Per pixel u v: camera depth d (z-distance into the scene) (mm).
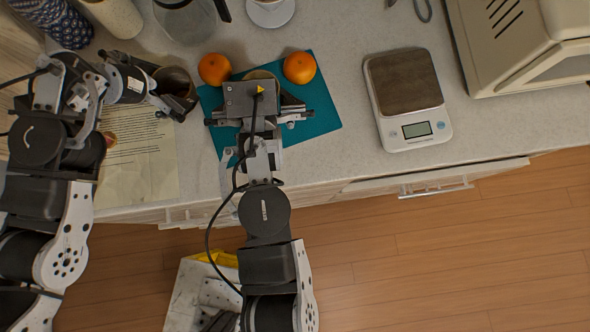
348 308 1406
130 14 626
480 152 620
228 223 947
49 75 381
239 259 412
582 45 429
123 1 598
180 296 973
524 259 1438
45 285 361
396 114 606
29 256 362
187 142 629
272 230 394
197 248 1458
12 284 394
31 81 385
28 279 364
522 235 1457
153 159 623
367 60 638
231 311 952
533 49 459
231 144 626
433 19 672
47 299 370
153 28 674
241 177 615
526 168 1512
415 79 619
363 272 1433
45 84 380
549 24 429
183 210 796
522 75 502
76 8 684
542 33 441
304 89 645
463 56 624
